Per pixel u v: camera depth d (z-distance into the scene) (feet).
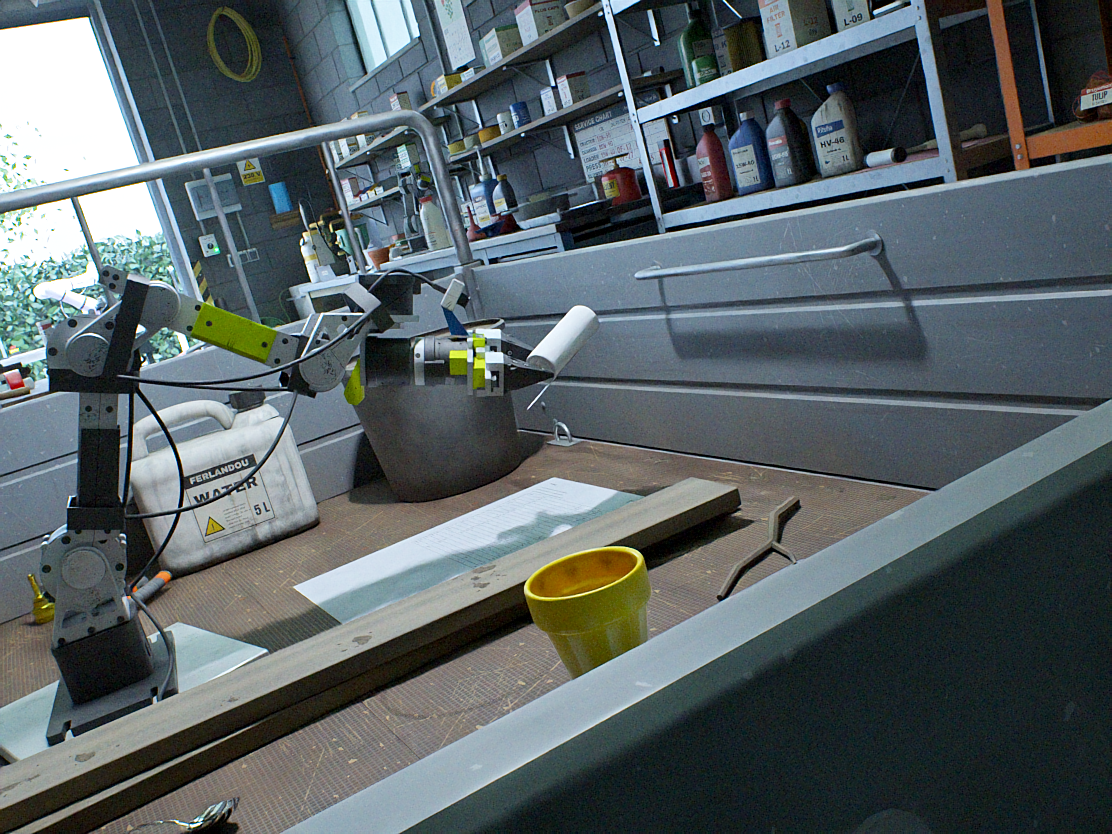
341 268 20.607
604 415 5.506
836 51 8.188
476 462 5.317
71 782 2.866
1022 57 8.343
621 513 3.845
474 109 16.585
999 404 3.270
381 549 4.742
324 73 21.921
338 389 6.028
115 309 3.504
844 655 0.609
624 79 10.669
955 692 0.658
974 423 3.369
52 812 2.849
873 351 3.650
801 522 3.669
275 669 3.245
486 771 0.527
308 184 23.707
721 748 0.569
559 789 0.520
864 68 9.732
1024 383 3.150
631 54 12.723
